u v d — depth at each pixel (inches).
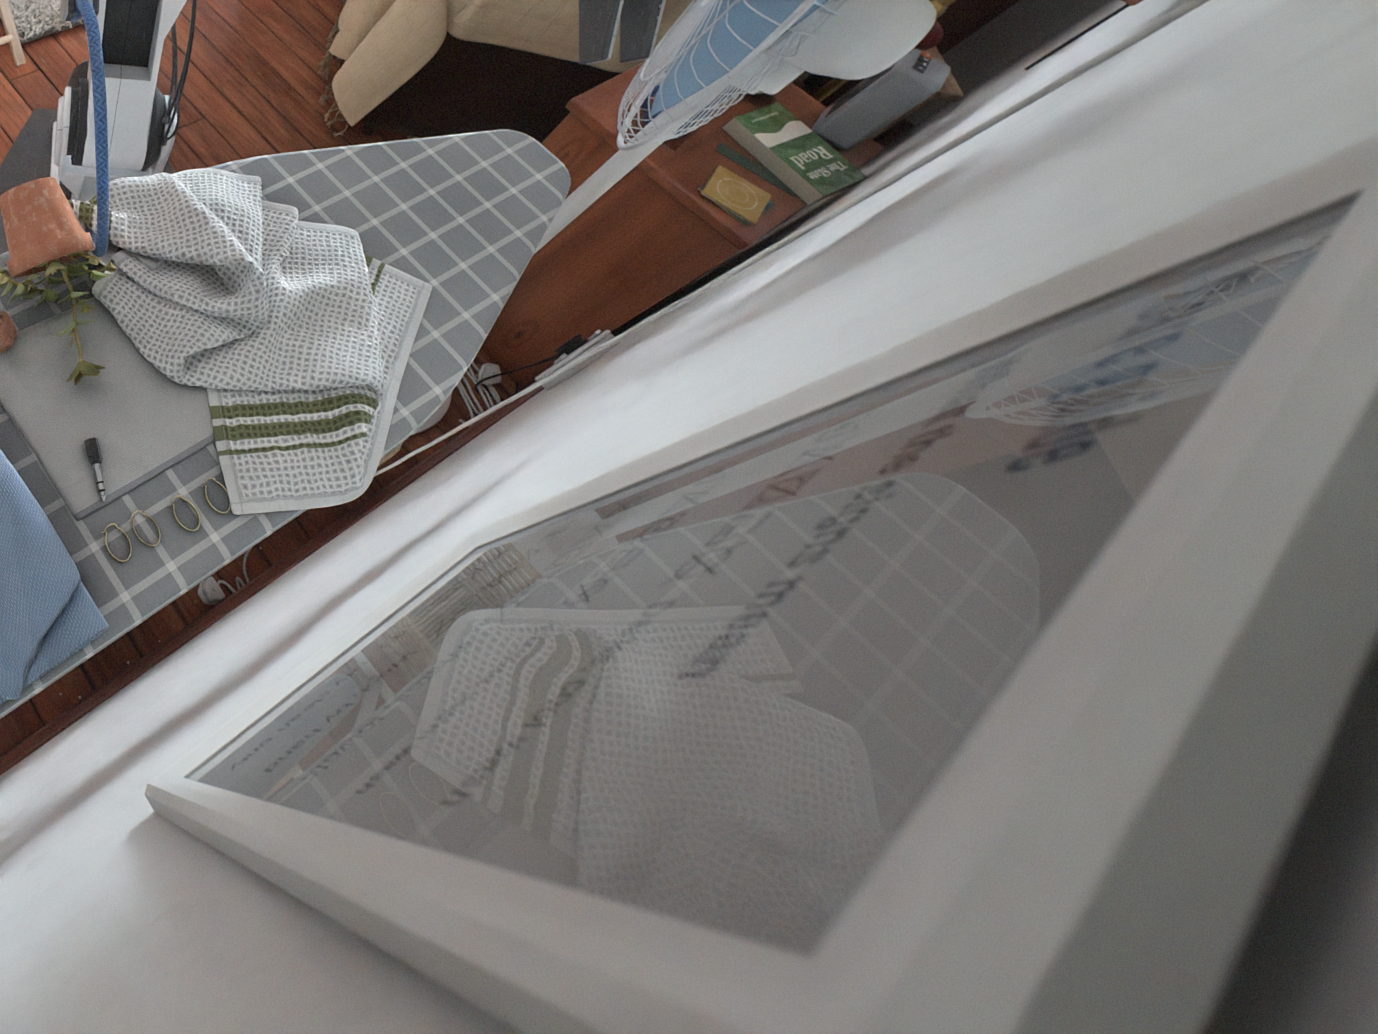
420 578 15.21
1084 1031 2.01
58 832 16.76
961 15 68.21
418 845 5.21
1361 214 4.73
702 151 49.09
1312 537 2.88
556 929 3.27
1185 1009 2.05
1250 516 2.99
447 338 26.20
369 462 23.45
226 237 24.62
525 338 63.32
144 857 10.97
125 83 41.54
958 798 2.68
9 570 19.51
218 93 82.02
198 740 16.44
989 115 36.08
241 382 23.79
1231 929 2.16
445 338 26.19
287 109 81.74
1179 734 2.45
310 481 22.81
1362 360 3.45
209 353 24.49
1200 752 2.42
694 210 47.14
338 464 23.04
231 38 86.91
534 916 3.45
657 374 24.78
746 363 16.94
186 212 25.70
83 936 9.49
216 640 36.12
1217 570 2.85
